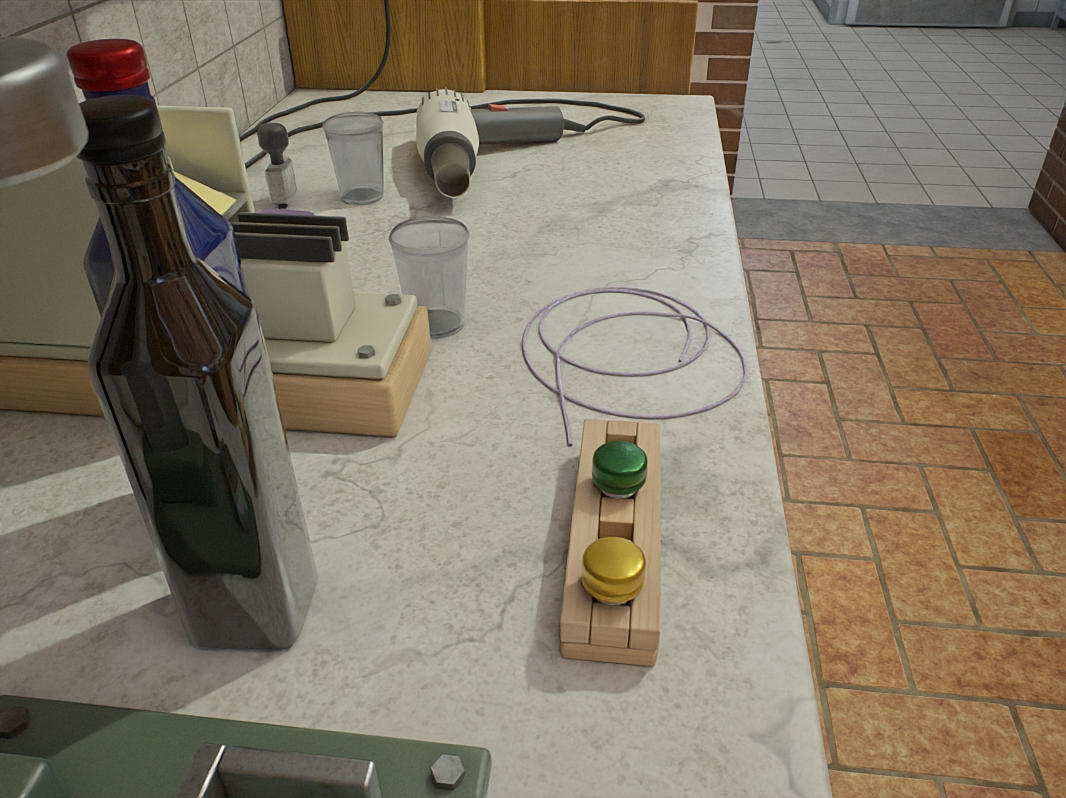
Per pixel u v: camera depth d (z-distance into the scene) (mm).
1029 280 2639
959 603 1610
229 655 447
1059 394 2151
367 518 529
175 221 335
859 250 2821
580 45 1222
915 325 2430
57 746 390
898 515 1804
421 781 374
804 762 394
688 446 583
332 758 352
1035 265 2720
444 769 373
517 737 406
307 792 349
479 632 457
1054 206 2881
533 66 1247
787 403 2133
